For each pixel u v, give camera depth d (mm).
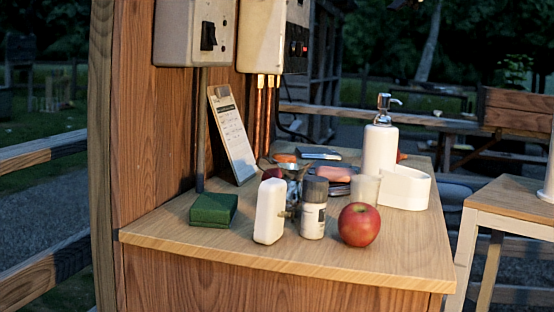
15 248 2669
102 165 788
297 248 765
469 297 2077
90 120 779
